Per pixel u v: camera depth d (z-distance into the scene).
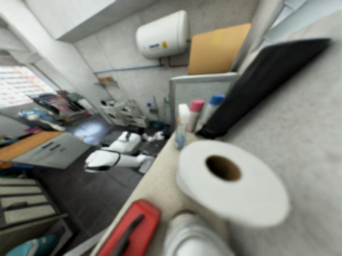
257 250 0.114
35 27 1.284
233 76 0.400
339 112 0.089
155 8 0.927
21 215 0.805
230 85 0.435
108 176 1.440
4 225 0.681
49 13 1.155
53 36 1.419
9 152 1.209
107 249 0.123
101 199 1.169
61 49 1.554
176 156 0.334
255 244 0.119
